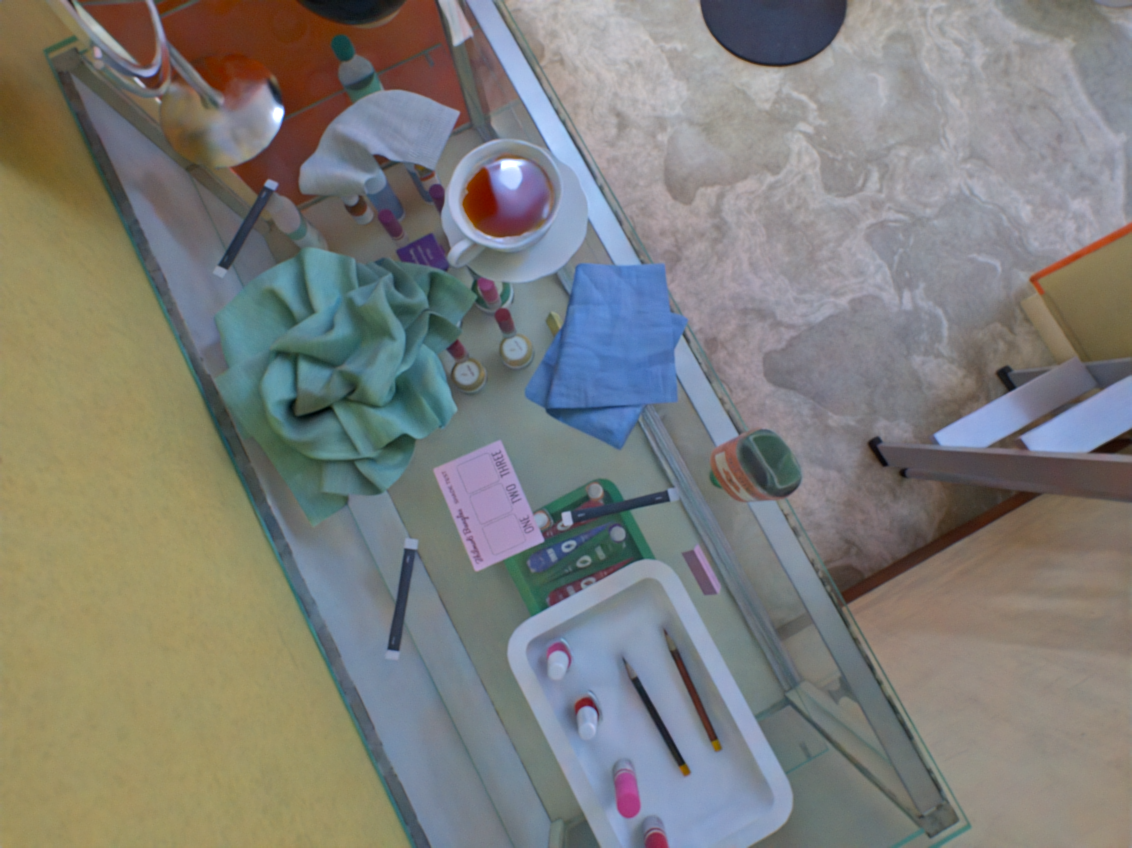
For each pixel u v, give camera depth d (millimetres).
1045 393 1316
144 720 359
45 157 560
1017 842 584
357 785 531
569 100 1675
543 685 562
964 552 1353
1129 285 1306
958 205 1641
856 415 1572
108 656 358
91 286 527
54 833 282
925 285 1614
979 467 1187
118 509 425
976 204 1641
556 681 576
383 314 573
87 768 313
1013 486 1163
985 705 806
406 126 644
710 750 570
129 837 315
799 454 1560
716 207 1638
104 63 449
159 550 444
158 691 379
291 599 583
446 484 600
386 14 614
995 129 1667
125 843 312
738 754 568
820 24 1682
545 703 556
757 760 550
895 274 1617
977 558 1284
